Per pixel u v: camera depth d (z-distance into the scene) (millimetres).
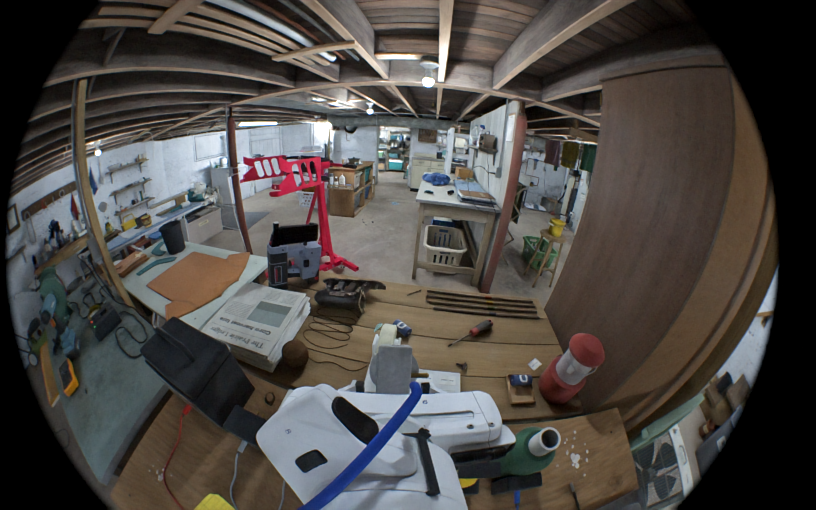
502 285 2341
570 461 256
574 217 4114
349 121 4371
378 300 896
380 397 197
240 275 934
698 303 201
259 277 1043
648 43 217
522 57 727
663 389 358
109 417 162
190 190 1742
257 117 3397
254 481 233
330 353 652
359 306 779
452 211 2005
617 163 471
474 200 1920
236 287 854
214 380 305
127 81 427
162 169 3029
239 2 300
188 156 3731
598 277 568
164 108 1160
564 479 222
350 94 2697
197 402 251
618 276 470
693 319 219
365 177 4480
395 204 4759
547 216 4987
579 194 3904
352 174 3594
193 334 343
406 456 87
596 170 590
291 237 841
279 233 798
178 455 208
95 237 412
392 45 1126
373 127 5742
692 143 164
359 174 3916
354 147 6089
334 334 724
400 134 8027
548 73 1068
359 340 710
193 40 525
